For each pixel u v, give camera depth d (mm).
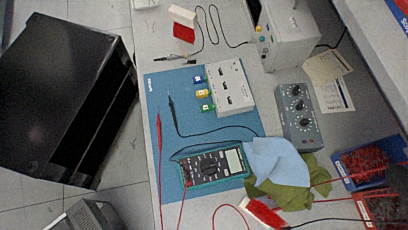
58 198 1326
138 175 1380
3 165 861
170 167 643
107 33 1105
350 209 608
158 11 867
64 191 1341
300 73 768
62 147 1104
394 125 700
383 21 382
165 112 707
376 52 358
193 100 723
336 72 769
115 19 1844
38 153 879
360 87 750
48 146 890
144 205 1316
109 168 1394
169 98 711
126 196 1334
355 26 386
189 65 776
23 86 989
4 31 1782
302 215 601
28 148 887
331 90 743
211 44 810
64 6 1889
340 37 804
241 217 598
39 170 855
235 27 841
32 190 1341
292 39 626
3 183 1355
